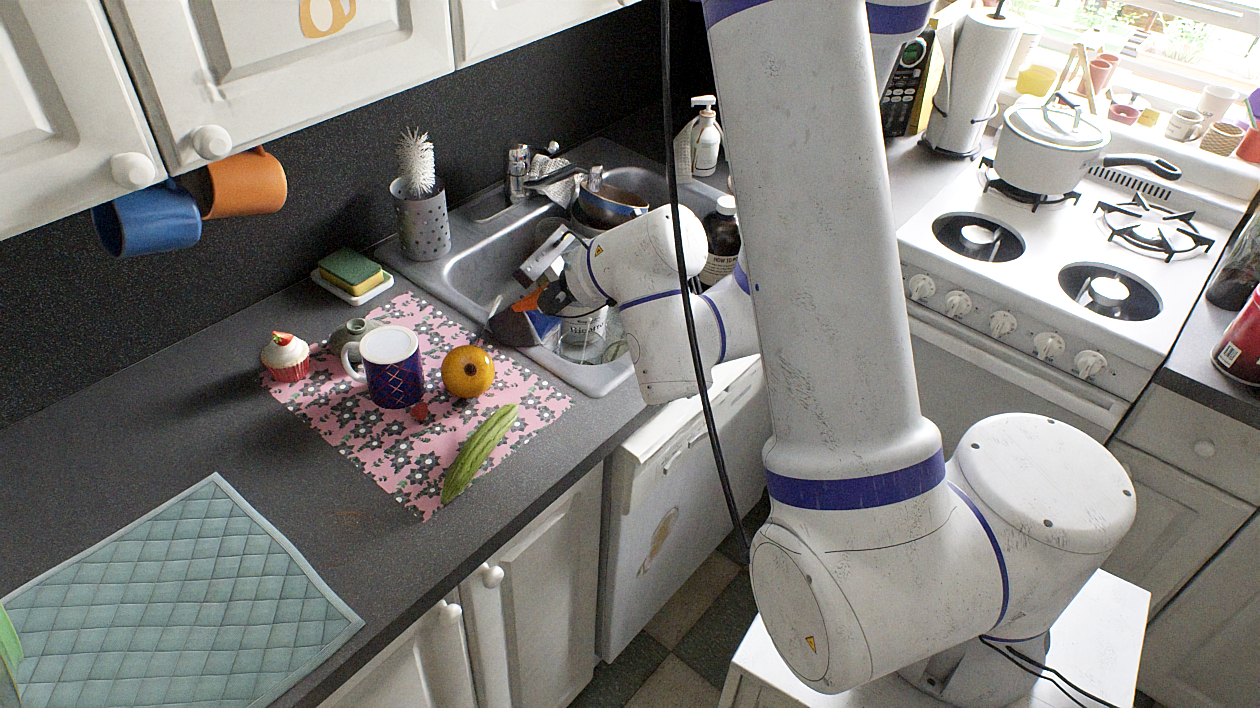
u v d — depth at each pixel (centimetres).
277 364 119.8
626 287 107.2
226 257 127.6
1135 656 93.3
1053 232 162.4
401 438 116.0
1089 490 73.9
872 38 75.8
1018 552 72.0
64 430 114.0
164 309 123.7
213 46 80.2
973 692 85.7
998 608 72.0
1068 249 158.4
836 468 66.9
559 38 162.1
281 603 95.9
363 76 94.3
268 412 118.4
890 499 66.7
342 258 139.8
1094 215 168.1
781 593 73.8
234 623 94.0
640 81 189.8
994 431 78.7
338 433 116.0
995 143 188.4
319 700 91.5
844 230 64.6
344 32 89.8
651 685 185.7
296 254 137.6
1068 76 198.7
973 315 157.1
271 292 137.3
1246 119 176.3
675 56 196.0
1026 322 150.8
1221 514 147.9
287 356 119.8
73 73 71.6
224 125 84.3
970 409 167.3
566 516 124.3
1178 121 174.7
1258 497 142.1
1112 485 74.5
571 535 131.2
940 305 160.7
